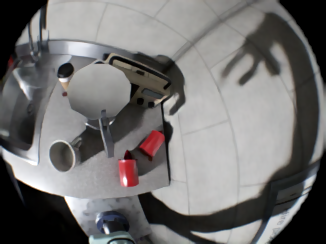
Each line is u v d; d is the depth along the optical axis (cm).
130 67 27.3
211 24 24.2
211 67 28.4
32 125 15.2
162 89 32.0
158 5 17.7
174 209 31.7
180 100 40.4
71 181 15.5
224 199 17.3
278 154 9.1
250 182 13.3
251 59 15.9
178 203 31.0
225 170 20.6
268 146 12.1
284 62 6.6
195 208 23.9
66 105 22.2
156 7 18.5
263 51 11.7
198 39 33.2
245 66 18.0
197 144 30.6
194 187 27.5
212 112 27.5
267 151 12.0
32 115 15.9
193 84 35.1
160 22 25.3
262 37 10.0
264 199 7.3
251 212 8.2
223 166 21.4
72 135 21.4
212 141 26.2
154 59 44.6
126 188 25.7
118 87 16.1
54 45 14.5
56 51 18.1
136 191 27.1
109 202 28.2
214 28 25.2
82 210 17.6
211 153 25.7
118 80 16.6
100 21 18.4
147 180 31.3
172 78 47.0
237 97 20.9
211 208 19.2
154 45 36.4
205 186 24.2
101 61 15.7
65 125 20.5
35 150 9.2
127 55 38.2
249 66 16.9
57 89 20.2
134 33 28.7
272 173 8.9
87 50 28.1
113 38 28.4
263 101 14.4
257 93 15.8
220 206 17.1
